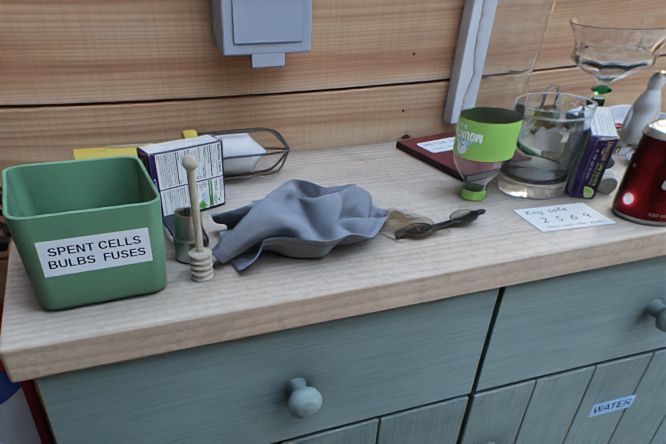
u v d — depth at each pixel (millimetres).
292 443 598
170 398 504
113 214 419
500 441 738
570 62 865
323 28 713
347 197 558
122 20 637
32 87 644
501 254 544
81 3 618
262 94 743
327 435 611
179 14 652
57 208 504
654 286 654
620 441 845
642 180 580
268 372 527
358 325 533
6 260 743
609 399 767
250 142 661
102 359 444
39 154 683
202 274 489
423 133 843
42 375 435
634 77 919
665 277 651
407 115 818
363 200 572
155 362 476
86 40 637
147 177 466
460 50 775
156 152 551
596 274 608
